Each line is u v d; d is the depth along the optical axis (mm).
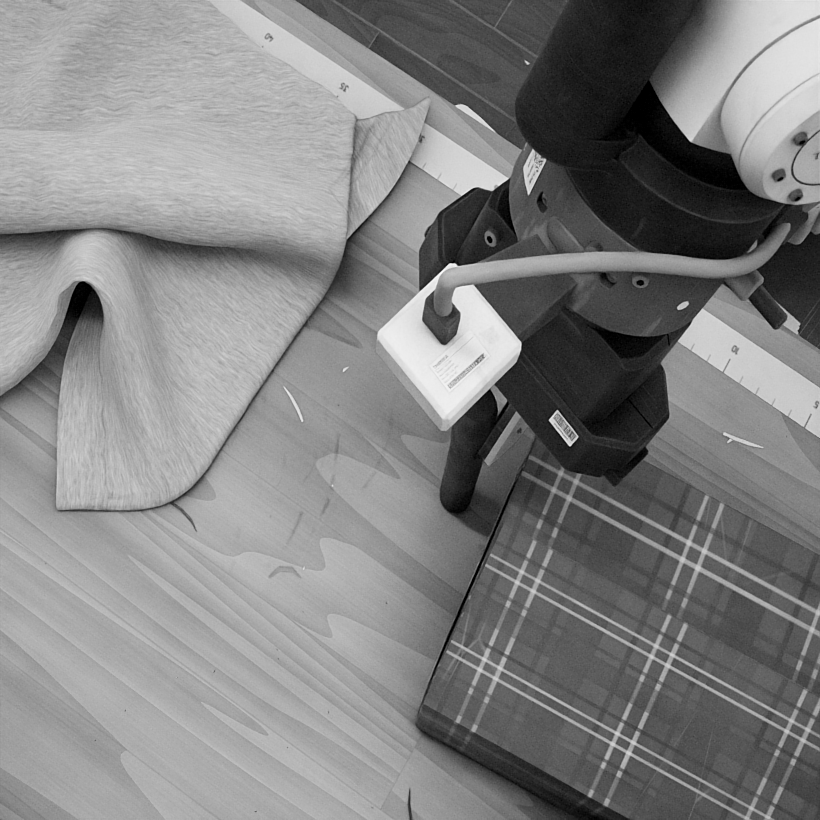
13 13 863
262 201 788
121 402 781
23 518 792
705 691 686
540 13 1904
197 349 814
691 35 494
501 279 495
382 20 1893
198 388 809
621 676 691
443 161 854
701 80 491
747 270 547
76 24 831
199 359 813
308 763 766
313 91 841
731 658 683
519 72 1882
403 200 848
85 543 790
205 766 763
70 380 808
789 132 464
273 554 793
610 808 695
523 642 696
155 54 847
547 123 513
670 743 689
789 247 1650
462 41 1890
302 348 823
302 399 815
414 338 526
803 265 1645
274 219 787
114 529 793
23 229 795
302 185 816
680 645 686
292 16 875
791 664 718
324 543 796
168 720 769
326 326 827
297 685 776
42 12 863
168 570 789
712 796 688
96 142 793
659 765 691
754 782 685
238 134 842
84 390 805
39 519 793
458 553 797
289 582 790
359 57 870
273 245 796
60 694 770
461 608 773
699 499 737
